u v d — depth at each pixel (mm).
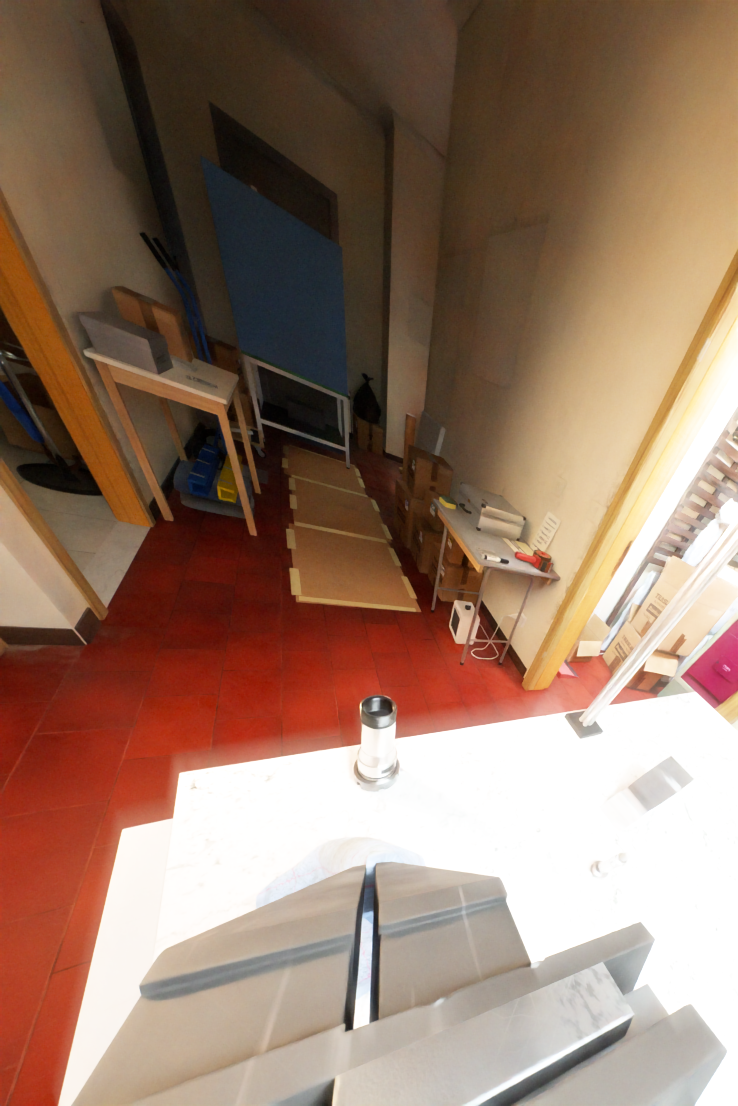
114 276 1702
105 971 208
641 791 455
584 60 1188
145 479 1747
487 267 1889
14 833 776
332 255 2609
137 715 1059
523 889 341
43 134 1290
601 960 53
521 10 1429
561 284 1409
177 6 2466
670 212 992
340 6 2170
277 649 1473
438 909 58
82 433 1421
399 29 2113
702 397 1022
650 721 686
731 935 396
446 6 1830
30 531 990
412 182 3165
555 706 1974
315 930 50
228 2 2520
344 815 326
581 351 1355
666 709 752
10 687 981
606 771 522
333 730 1290
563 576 1618
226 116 2816
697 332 921
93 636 1183
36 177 1218
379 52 2358
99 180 1678
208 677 1248
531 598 1885
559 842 397
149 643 1256
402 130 2945
